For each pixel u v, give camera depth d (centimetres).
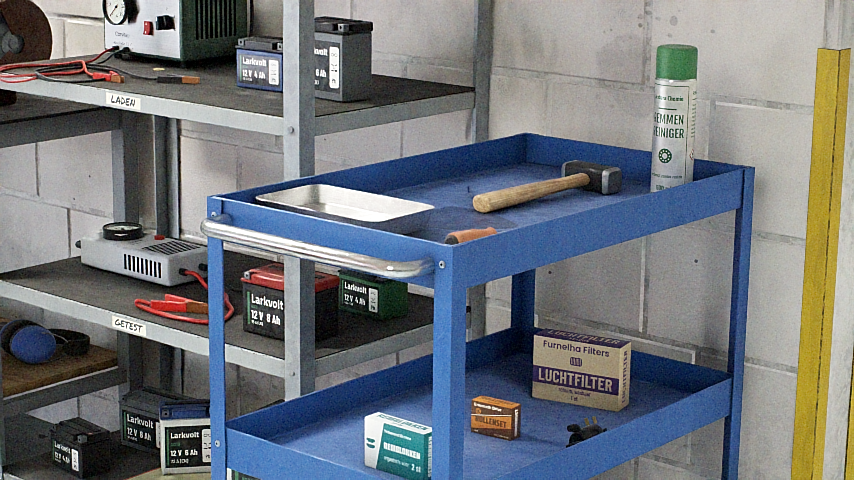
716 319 295.9
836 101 274.9
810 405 286.7
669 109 275.9
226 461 262.5
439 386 232.2
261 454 257.3
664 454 307.3
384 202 261.3
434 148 329.4
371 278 317.8
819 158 278.3
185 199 376.2
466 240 243.7
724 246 292.6
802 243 283.8
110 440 371.3
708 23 287.6
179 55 337.1
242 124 292.0
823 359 285.2
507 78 315.7
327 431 275.6
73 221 401.9
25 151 409.1
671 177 278.1
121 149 377.6
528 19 310.7
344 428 277.1
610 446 263.2
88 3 386.1
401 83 322.7
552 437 274.2
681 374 296.4
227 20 343.8
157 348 390.3
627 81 299.5
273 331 306.2
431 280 230.6
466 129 323.7
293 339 292.1
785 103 281.6
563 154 304.5
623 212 256.0
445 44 323.6
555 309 317.4
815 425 286.8
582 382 288.2
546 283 317.7
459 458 234.9
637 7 295.8
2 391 353.5
